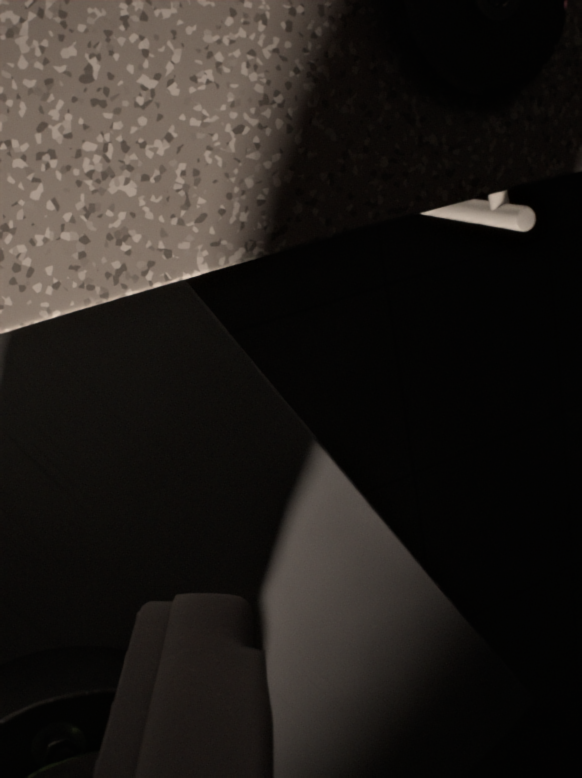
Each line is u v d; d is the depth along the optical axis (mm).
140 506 476
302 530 521
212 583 505
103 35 264
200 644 87
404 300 1416
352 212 312
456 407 1506
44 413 443
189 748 71
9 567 454
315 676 550
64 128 266
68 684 442
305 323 1354
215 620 92
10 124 259
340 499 527
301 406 1384
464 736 618
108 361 451
